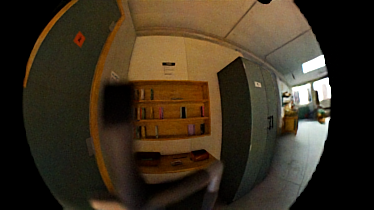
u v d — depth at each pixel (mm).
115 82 67
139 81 754
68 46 104
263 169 518
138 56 901
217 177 133
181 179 106
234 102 746
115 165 50
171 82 835
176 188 87
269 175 514
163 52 953
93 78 327
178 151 843
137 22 849
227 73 821
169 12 759
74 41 124
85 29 153
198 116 910
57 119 99
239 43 1206
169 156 778
